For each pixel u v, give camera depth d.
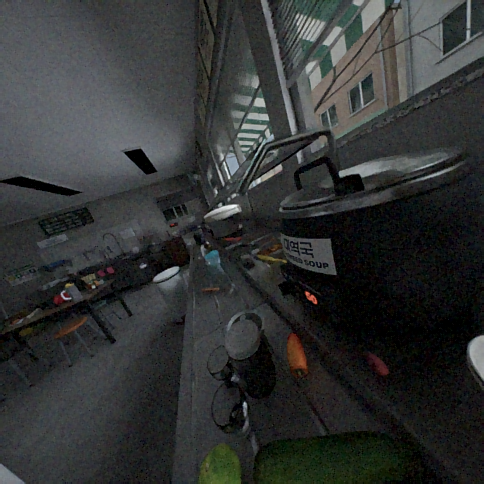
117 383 1.420
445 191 0.191
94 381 1.540
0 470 0.455
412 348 0.240
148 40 1.223
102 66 1.282
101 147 2.246
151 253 4.677
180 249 4.493
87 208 4.076
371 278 0.228
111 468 0.879
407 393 0.199
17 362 2.489
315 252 0.270
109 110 1.704
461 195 0.190
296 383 0.288
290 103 0.772
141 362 1.561
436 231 0.188
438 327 0.254
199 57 1.379
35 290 3.980
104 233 4.267
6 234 3.678
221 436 0.258
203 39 1.195
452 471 0.145
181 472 0.236
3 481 0.448
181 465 0.242
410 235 0.195
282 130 0.847
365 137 0.521
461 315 0.258
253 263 0.772
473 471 0.141
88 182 3.126
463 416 0.169
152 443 0.921
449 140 0.373
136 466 0.851
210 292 0.748
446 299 0.213
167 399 1.131
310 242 0.274
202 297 0.729
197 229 4.556
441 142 0.385
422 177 0.187
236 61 0.986
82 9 0.955
